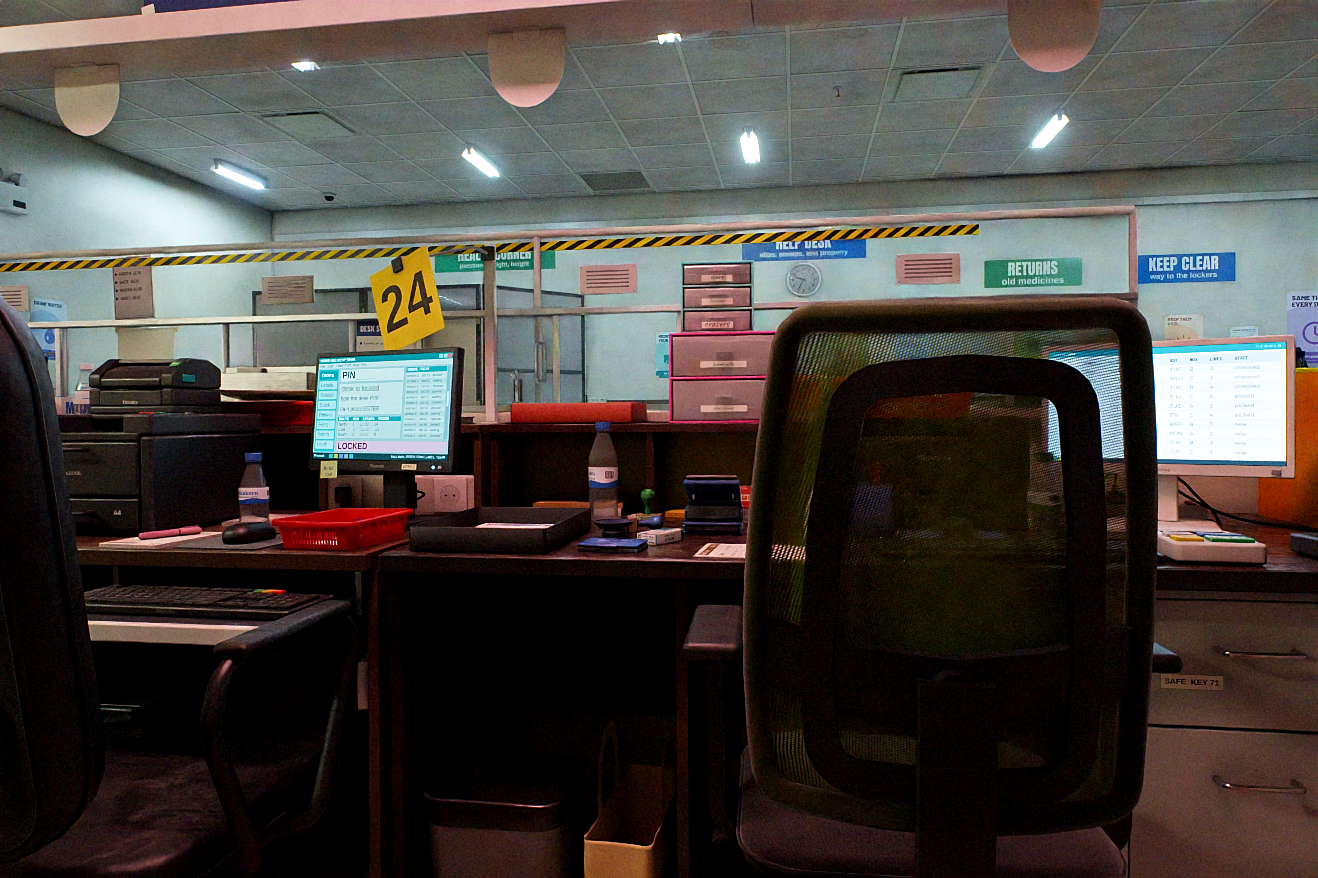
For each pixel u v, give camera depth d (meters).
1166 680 1.360
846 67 5.170
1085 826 0.964
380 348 2.763
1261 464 1.643
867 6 1.751
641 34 1.872
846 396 0.910
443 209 8.338
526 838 1.544
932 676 0.948
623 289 2.633
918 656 0.948
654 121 6.092
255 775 1.308
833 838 1.102
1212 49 4.949
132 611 1.433
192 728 1.510
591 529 1.826
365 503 2.134
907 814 0.967
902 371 0.889
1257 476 1.647
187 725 1.533
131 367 2.004
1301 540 1.427
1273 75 5.338
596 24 1.823
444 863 1.573
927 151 6.833
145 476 1.746
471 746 1.885
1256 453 1.648
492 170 7.024
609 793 2.077
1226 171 7.246
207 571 1.875
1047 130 6.129
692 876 1.520
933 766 0.928
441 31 1.851
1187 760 1.357
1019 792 0.960
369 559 1.530
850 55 4.997
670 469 2.200
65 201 6.182
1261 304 7.217
